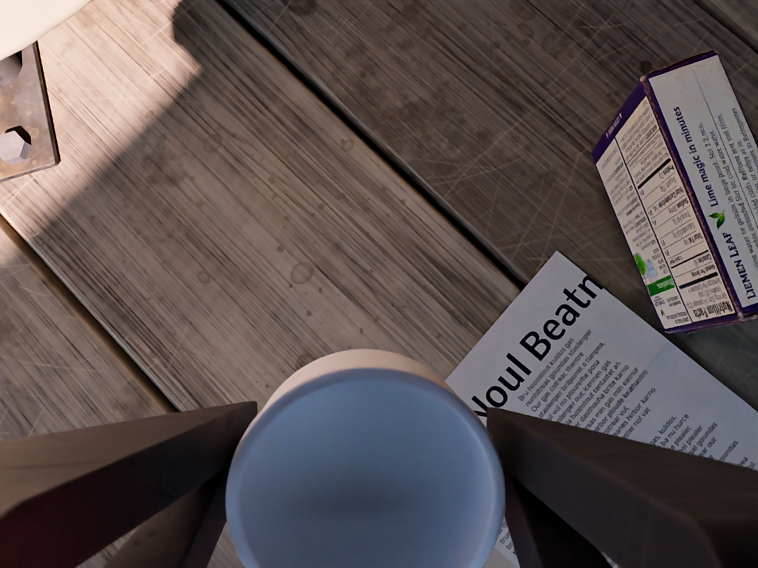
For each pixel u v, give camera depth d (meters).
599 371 0.274
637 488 0.069
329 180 0.297
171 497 0.091
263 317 0.291
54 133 0.312
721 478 0.073
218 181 0.301
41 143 0.307
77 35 0.318
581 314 0.278
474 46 0.299
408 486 0.132
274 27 0.309
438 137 0.295
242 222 0.298
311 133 0.300
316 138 0.300
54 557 0.064
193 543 0.101
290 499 0.128
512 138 0.292
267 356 0.289
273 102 0.304
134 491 0.080
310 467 0.131
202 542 0.104
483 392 0.277
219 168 0.302
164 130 0.307
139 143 0.307
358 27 0.305
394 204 0.292
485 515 0.109
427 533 0.126
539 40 0.296
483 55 0.298
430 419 0.130
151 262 0.299
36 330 0.301
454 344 0.282
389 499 0.132
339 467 0.131
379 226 0.292
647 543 0.066
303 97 0.303
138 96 0.311
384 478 0.132
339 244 0.292
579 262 0.282
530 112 0.292
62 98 0.314
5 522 0.056
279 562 0.112
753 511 0.061
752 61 0.286
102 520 0.073
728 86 0.211
